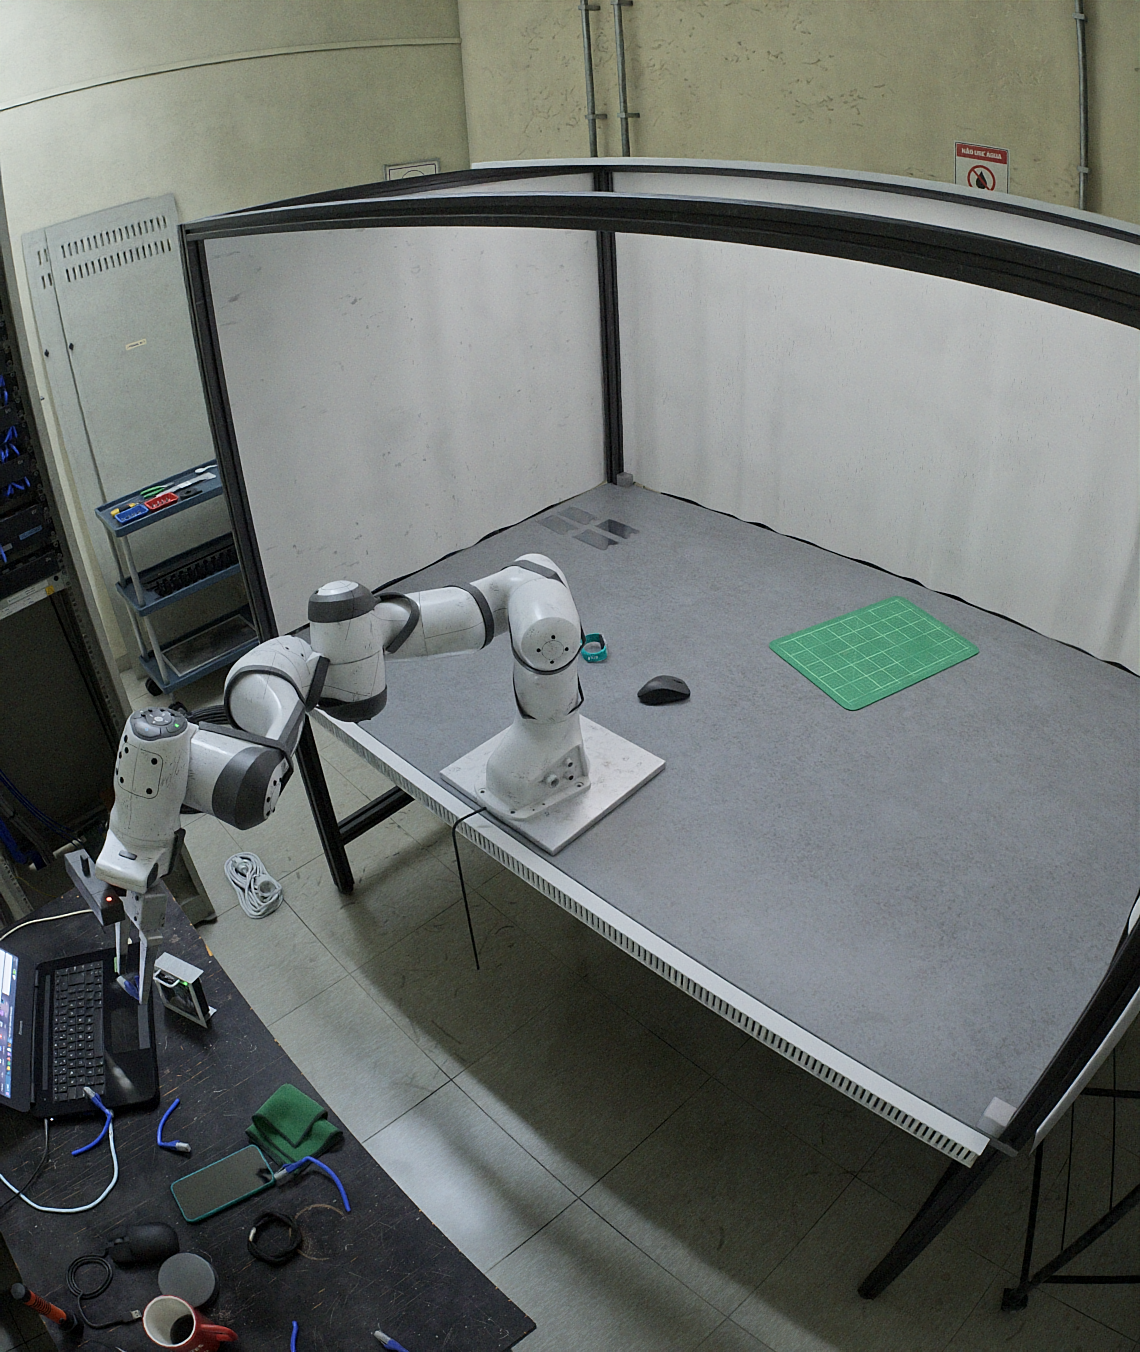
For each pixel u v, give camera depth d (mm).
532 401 2450
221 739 998
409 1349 837
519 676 1483
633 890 1398
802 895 1354
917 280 1789
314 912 2453
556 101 3269
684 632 2027
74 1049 1196
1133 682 1731
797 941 1277
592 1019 2109
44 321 2759
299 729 1147
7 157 2378
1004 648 1887
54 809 2613
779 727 1717
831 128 2471
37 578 1739
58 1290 844
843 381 2067
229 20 2709
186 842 2710
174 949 1415
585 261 2384
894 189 1667
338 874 2455
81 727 2601
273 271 1735
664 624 2061
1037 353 1649
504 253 2167
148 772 883
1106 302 505
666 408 2543
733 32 2523
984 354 1754
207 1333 790
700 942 1296
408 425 2166
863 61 2244
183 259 1556
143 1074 1168
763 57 2500
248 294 1720
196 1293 870
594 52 2995
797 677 1852
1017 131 1994
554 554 2391
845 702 1762
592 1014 2122
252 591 1959
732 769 1625
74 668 2517
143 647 3320
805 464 2275
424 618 1390
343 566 2186
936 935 1248
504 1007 2156
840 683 1818
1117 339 1479
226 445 1772
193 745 977
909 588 2139
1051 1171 1533
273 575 2050
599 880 1421
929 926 1265
